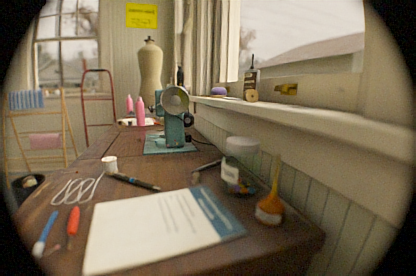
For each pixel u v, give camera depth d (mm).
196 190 347
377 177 205
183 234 237
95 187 351
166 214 276
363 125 181
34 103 1633
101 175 394
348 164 245
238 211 294
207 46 954
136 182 366
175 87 581
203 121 1056
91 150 625
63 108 1711
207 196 328
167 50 2189
